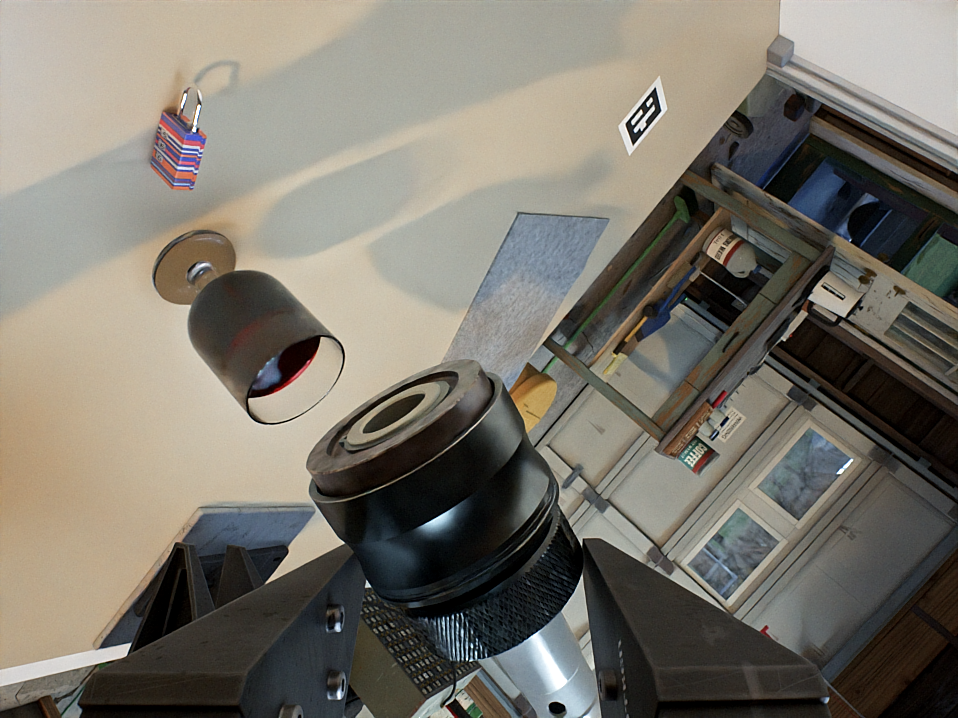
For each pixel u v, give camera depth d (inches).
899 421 151.41
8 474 19.45
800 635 147.12
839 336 156.15
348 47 18.49
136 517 24.88
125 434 21.81
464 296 31.70
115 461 22.26
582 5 24.33
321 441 7.33
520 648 7.33
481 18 21.28
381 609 129.31
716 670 3.99
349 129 20.38
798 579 149.33
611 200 36.29
